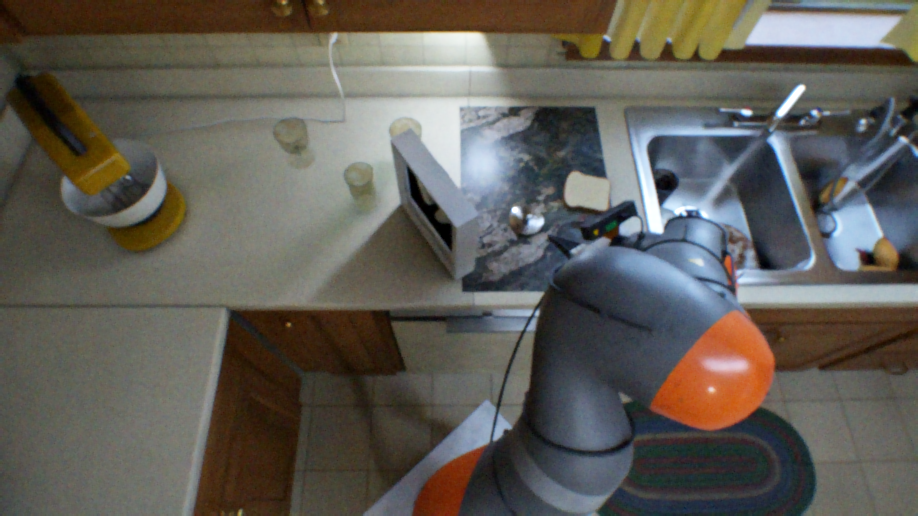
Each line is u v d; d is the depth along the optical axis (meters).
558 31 0.890
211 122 1.379
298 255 1.205
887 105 1.441
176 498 0.972
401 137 1.050
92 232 1.225
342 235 1.230
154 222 1.205
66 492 0.972
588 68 1.348
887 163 1.432
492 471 0.623
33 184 1.284
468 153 1.342
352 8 0.821
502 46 1.288
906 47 1.243
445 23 0.850
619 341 0.466
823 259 1.216
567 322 0.502
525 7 0.823
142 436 1.021
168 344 1.106
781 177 1.342
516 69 1.343
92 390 1.059
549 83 1.385
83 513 0.957
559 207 1.272
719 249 0.730
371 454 1.864
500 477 0.608
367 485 1.818
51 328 1.117
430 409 1.938
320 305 1.155
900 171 1.413
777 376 2.009
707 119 1.403
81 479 0.983
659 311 0.455
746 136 1.387
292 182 1.296
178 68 1.331
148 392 1.060
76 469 0.991
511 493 0.593
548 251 1.217
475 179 1.306
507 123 1.388
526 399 0.609
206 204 1.264
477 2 0.814
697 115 1.409
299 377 1.853
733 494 1.812
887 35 1.237
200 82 1.367
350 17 0.837
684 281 0.477
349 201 1.273
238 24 0.845
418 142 1.044
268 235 1.228
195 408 1.047
